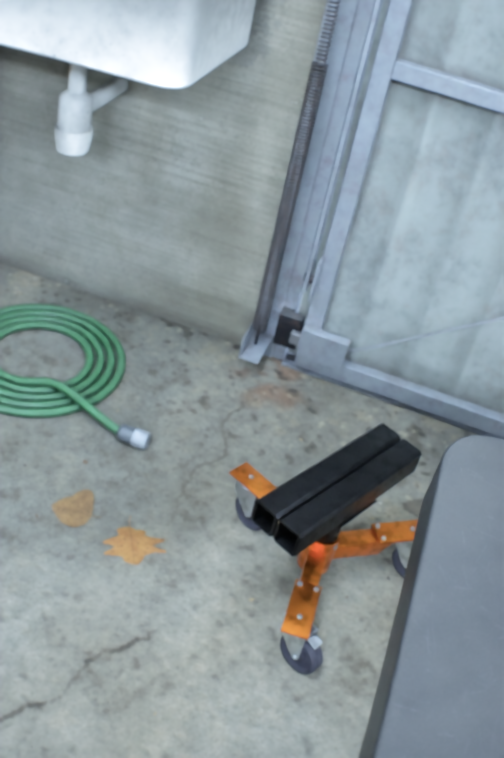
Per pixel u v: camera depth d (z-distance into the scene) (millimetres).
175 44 1161
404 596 472
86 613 1252
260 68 1504
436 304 1649
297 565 1403
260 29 1464
